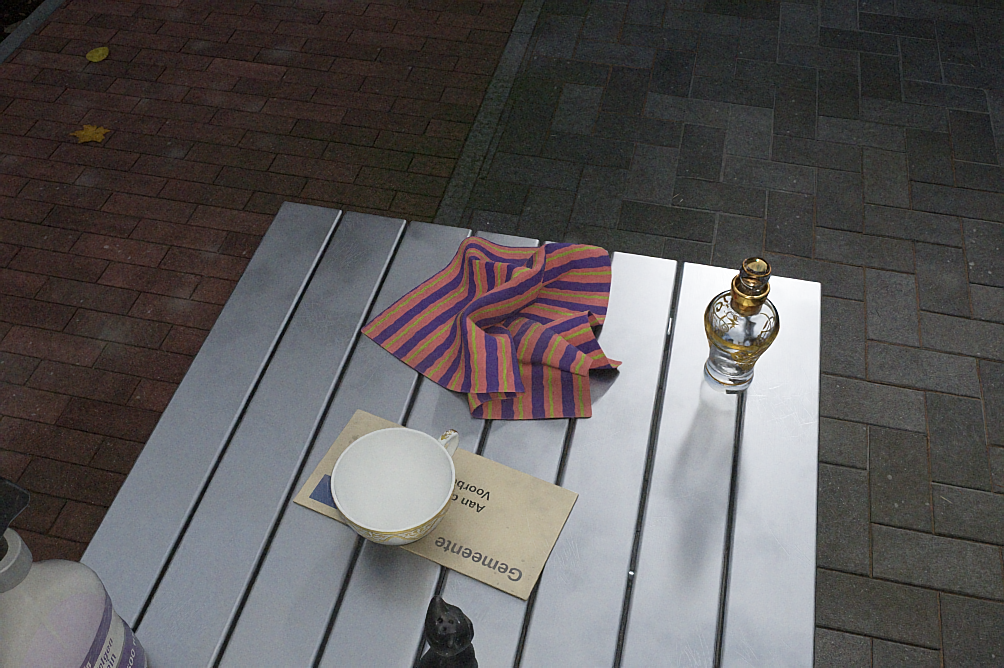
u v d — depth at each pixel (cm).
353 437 89.8
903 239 213.8
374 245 107.2
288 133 239.3
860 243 212.7
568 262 101.0
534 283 96.8
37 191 225.3
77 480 172.8
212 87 252.4
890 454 176.1
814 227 216.3
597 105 246.5
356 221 109.8
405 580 80.6
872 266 208.1
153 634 77.5
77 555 162.9
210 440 90.0
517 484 86.4
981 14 275.4
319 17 274.8
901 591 158.2
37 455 176.6
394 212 220.0
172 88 252.1
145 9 278.2
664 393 93.5
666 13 275.6
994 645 152.0
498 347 91.6
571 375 94.7
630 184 226.1
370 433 82.8
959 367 189.5
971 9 277.8
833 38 266.9
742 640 77.0
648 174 228.5
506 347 92.2
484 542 82.6
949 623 154.5
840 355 191.6
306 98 249.0
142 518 84.5
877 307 200.1
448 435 83.4
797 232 215.1
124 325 197.5
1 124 242.4
